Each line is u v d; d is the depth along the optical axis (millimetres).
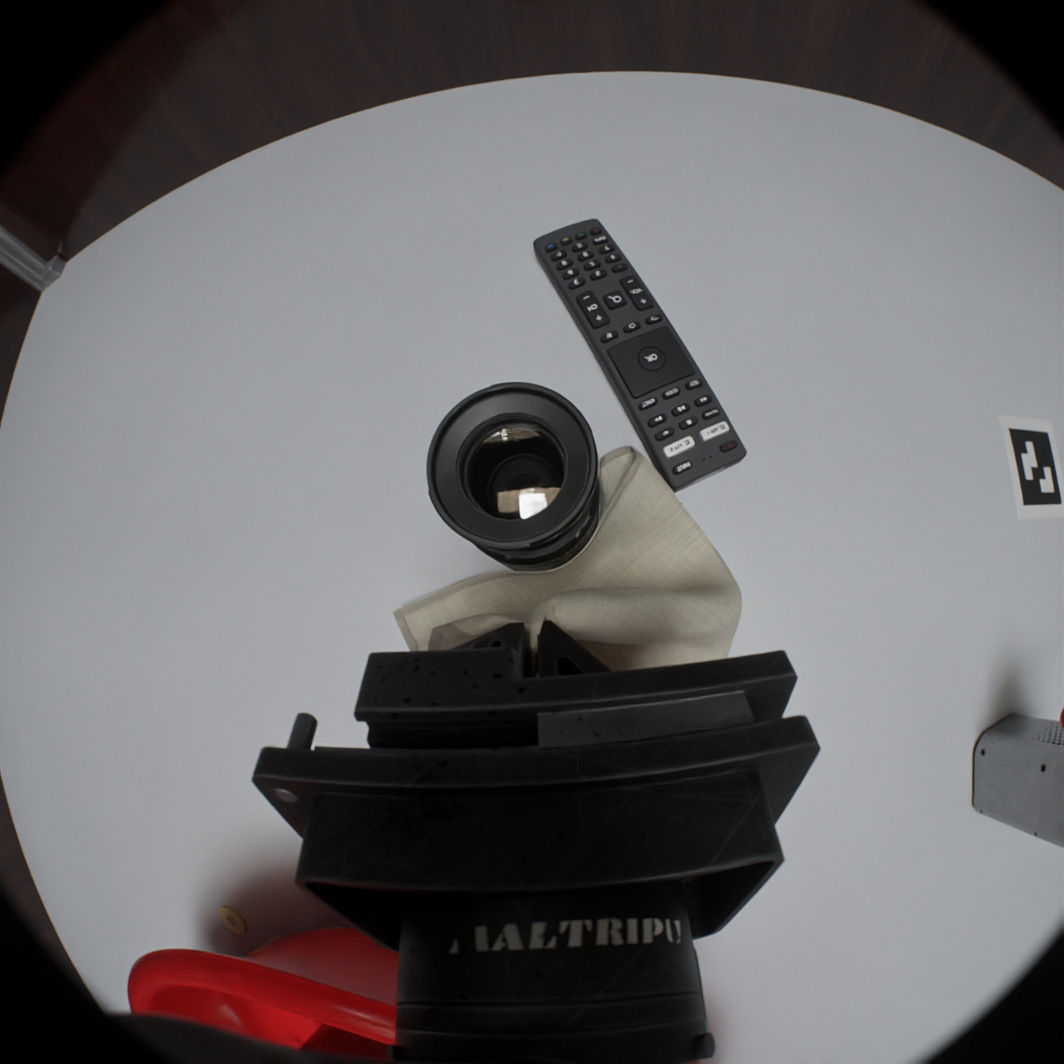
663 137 333
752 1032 214
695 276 307
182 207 385
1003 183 306
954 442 272
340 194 352
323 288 333
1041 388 269
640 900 71
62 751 296
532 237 323
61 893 269
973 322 284
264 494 309
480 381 307
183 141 332
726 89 343
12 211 261
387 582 292
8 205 246
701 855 69
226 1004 202
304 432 313
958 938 203
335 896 79
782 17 252
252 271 347
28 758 299
